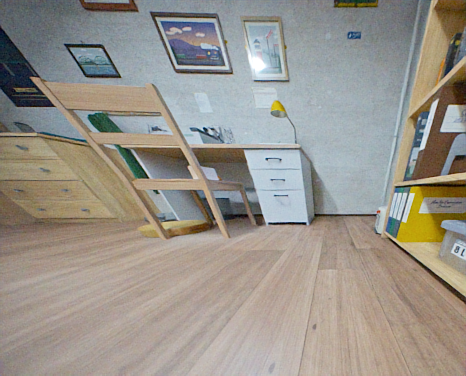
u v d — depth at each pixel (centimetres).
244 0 96.6
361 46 108.3
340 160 150.3
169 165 122.7
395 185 76.3
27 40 104.5
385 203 171.1
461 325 33.5
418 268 58.4
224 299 41.6
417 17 96.1
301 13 99.8
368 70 115.2
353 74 116.3
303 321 34.5
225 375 24.4
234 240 92.6
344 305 39.4
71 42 105.3
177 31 102.9
